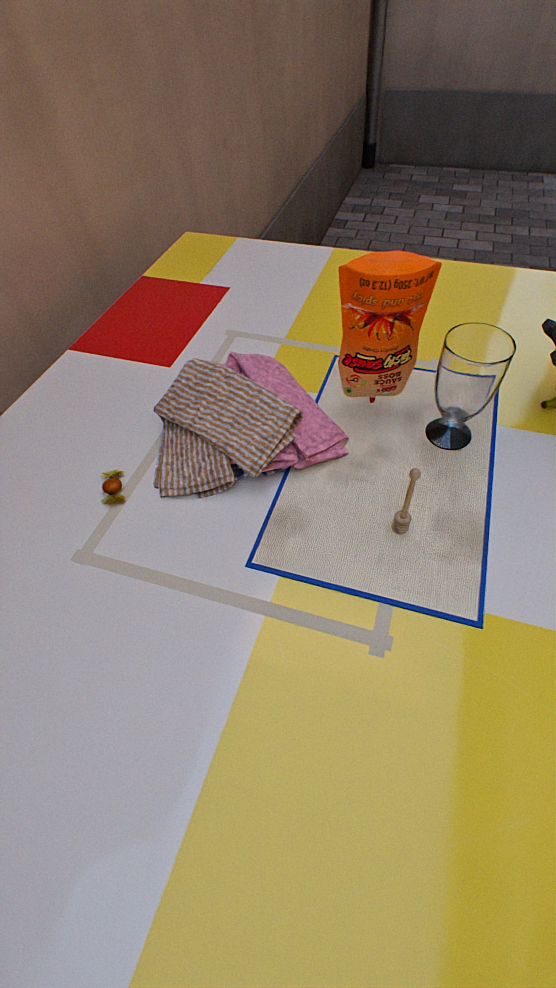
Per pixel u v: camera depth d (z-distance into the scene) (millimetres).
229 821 365
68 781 385
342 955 317
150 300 851
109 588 493
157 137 1033
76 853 356
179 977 313
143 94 960
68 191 824
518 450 597
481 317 785
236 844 356
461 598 471
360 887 339
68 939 326
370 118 3050
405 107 3046
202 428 565
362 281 487
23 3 673
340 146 2573
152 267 928
